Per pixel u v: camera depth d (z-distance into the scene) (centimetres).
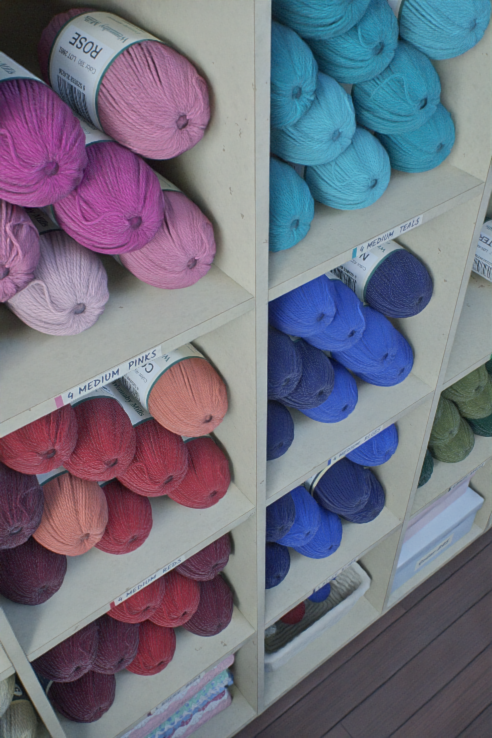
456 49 73.0
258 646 123.1
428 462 133.1
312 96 62.5
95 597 86.0
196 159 68.0
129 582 87.3
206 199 69.8
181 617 107.1
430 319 103.0
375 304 97.4
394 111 73.0
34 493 73.0
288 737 149.2
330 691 155.6
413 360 110.2
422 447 118.7
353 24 61.6
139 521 85.6
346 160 74.4
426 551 159.4
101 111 59.3
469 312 121.6
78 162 53.4
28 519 71.5
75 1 73.5
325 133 67.7
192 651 116.7
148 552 90.1
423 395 108.3
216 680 133.6
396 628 165.4
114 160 58.0
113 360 64.4
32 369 63.7
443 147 82.1
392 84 71.9
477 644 162.5
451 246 93.7
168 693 112.1
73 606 85.2
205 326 68.4
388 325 97.2
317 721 151.3
